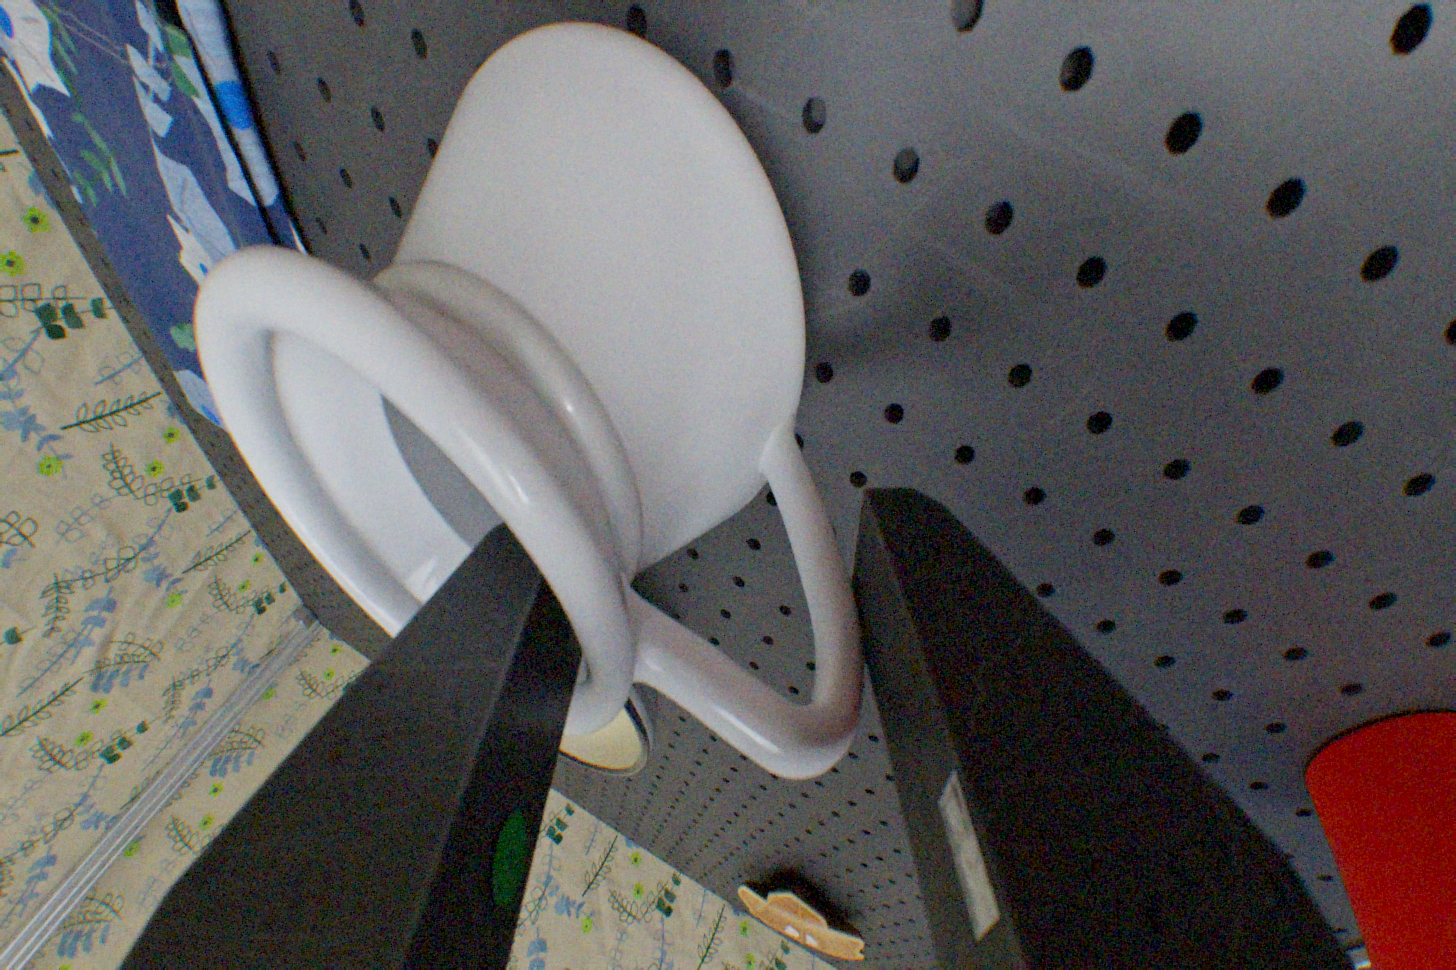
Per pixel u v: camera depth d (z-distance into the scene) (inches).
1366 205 3.10
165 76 6.62
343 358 2.15
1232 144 3.27
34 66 7.70
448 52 5.22
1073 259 4.06
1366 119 2.89
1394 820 4.56
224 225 7.73
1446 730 4.55
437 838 1.97
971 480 5.60
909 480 5.93
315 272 2.13
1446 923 3.75
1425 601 4.24
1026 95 3.62
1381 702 4.99
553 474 2.43
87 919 16.05
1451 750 4.41
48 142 9.77
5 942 14.34
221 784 19.85
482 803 2.26
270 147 7.09
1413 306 3.25
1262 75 3.03
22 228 10.90
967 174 4.05
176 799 19.04
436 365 2.15
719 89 4.43
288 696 22.57
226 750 20.59
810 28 3.93
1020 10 3.38
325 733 2.36
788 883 17.35
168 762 19.10
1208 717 6.10
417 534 4.55
